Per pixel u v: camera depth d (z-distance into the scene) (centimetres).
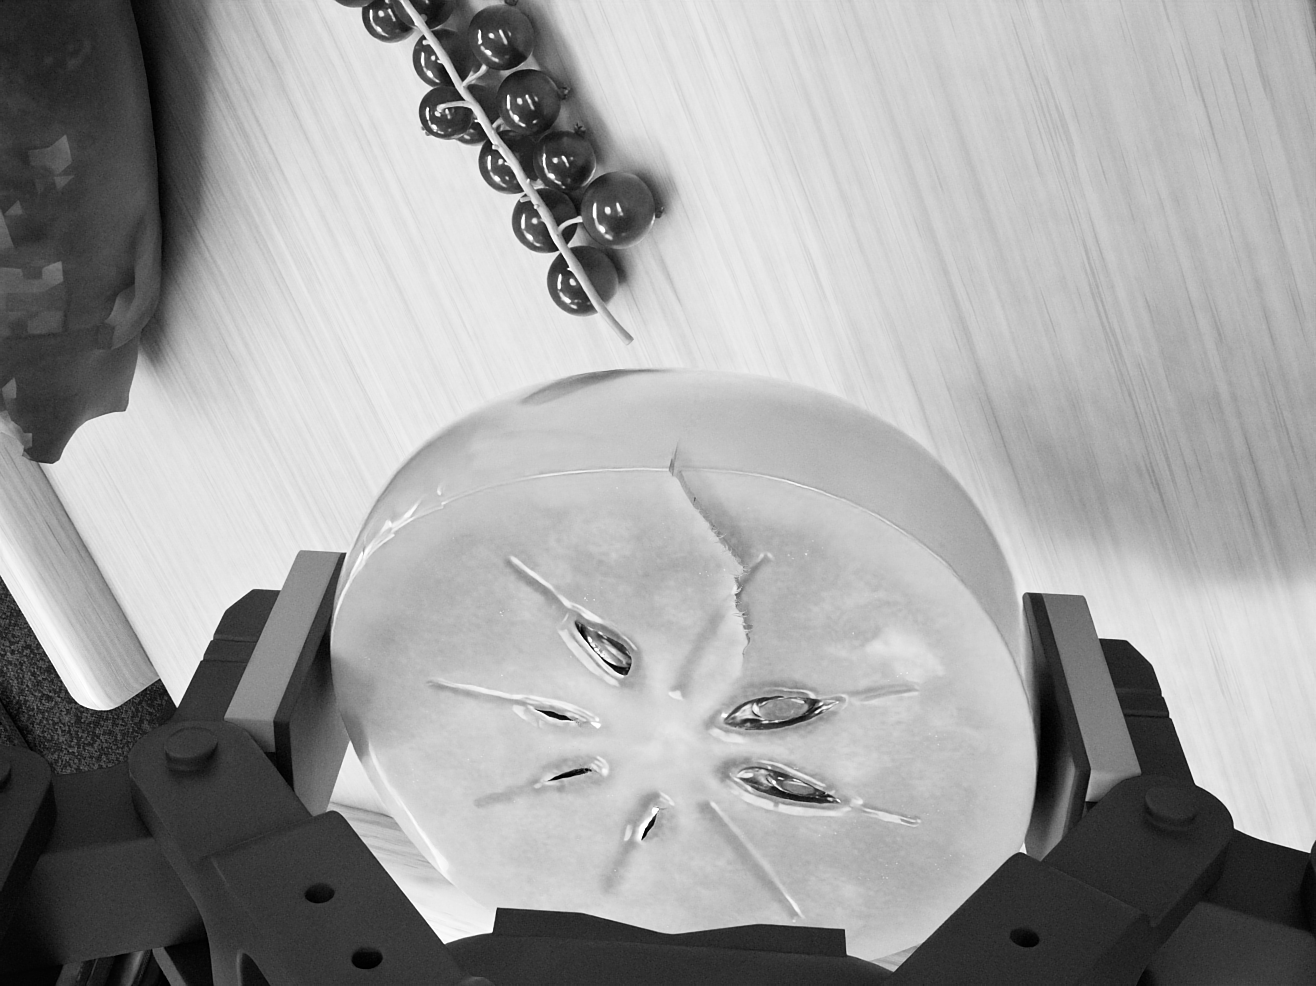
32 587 45.4
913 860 19.5
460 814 20.3
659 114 23.5
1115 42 18.5
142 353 37.7
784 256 23.4
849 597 17.5
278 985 14.2
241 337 34.4
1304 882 16.5
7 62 26.7
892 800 19.0
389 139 27.9
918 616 17.4
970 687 17.8
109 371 35.2
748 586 17.6
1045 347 21.2
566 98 24.6
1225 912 16.5
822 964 15.1
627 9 22.9
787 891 20.2
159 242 33.1
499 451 17.6
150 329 36.9
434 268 28.9
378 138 28.0
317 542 36.9
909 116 20.8
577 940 15.2
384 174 28.4
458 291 28.8
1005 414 22.2
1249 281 18.9
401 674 19.1
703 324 25.2
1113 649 20.3
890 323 22.7
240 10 28.7
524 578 18.0
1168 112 18.5
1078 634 19.8
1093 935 14.6
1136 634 22.7
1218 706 22.4
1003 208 20.6
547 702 19.0
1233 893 16.7
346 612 18.6
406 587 18.3
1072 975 14.2
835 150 21.8
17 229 29.6
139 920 17.2
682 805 19.6
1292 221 18.2
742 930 15.5
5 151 28.1
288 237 31.4
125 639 46.8
